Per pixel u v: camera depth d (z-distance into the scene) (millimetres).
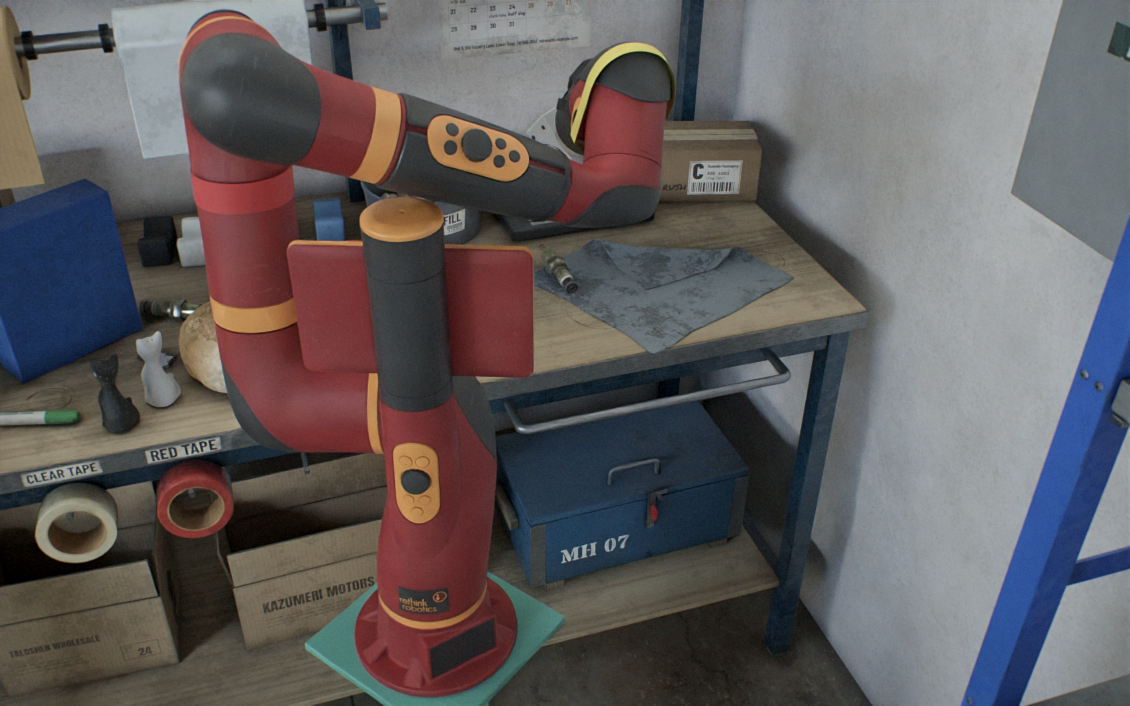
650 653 2286
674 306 1781
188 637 2047
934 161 1684
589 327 1731
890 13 1726
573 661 2269
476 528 1266
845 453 2107
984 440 1685
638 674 2242
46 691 1945
